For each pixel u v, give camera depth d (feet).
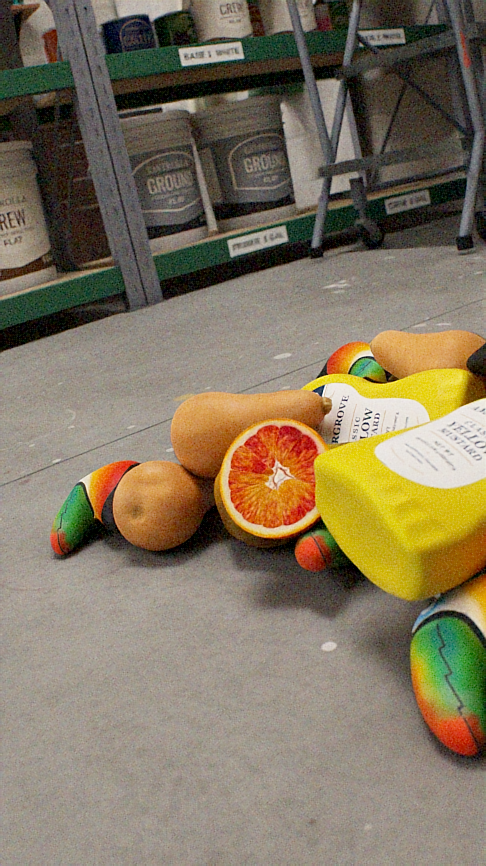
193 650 1.465
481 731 1.022
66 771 1.200
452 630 1.126
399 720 1.150
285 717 1.219
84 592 1.795
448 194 8.381
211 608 1.601
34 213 6.504
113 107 6.191
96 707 1.353
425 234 7.351
